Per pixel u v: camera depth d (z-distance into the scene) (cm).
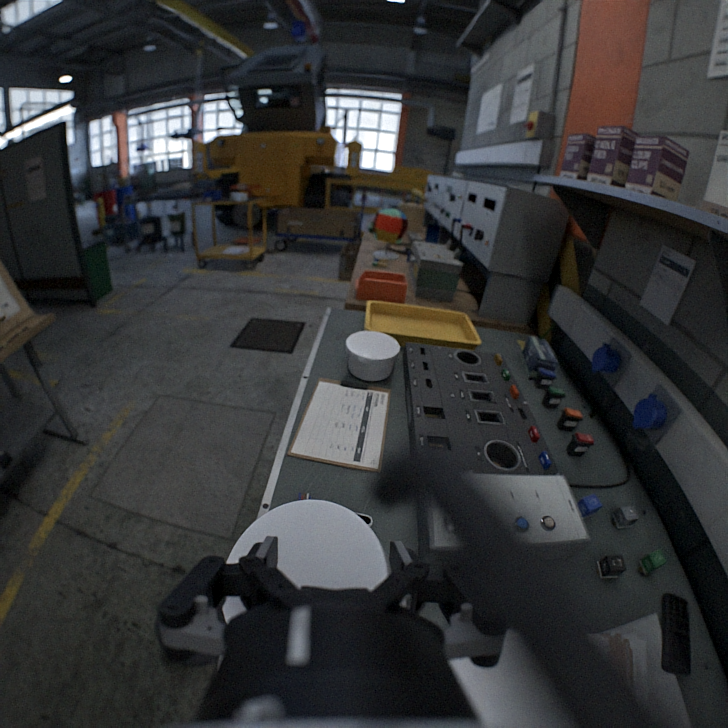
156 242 441.8
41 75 783.1
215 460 149.5
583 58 59.6
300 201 536.2
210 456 150.9
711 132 28.0
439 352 74.0
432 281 109.0
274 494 44.6
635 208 45.4
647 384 48.8
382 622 6.8
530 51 91.3
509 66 115.6
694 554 31.7
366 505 44.9
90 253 258.4
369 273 110.6
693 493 33.3
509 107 123.2
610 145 44.9
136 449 145.3
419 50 1160.0
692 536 33.5
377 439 55.7
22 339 86.7
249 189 462.0
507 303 102.0
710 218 22.0
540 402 69.4
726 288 27.6
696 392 39.6
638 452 52.9
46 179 185.4
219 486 137.6
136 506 119.4
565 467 53.2
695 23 20.3
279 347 240.0
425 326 93.7
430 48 1147.0
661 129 40.5
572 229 83.3
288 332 259.8
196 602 9.6
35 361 106.5
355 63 1226.7
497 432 53.6
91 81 1119.6
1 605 58.4
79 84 1072.4
